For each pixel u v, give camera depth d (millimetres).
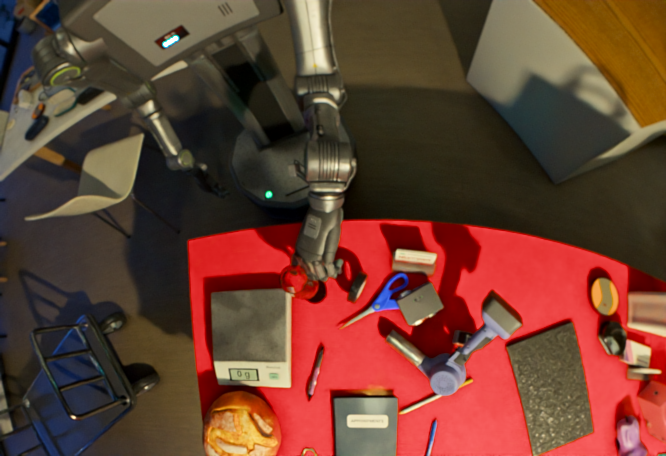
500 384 679
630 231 881
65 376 1714
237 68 520
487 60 560
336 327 724
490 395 695
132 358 1882
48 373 1244
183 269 1591
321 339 743
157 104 575
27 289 1857
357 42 810
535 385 647
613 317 526
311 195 456
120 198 1028
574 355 590
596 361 584
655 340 496
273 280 710
